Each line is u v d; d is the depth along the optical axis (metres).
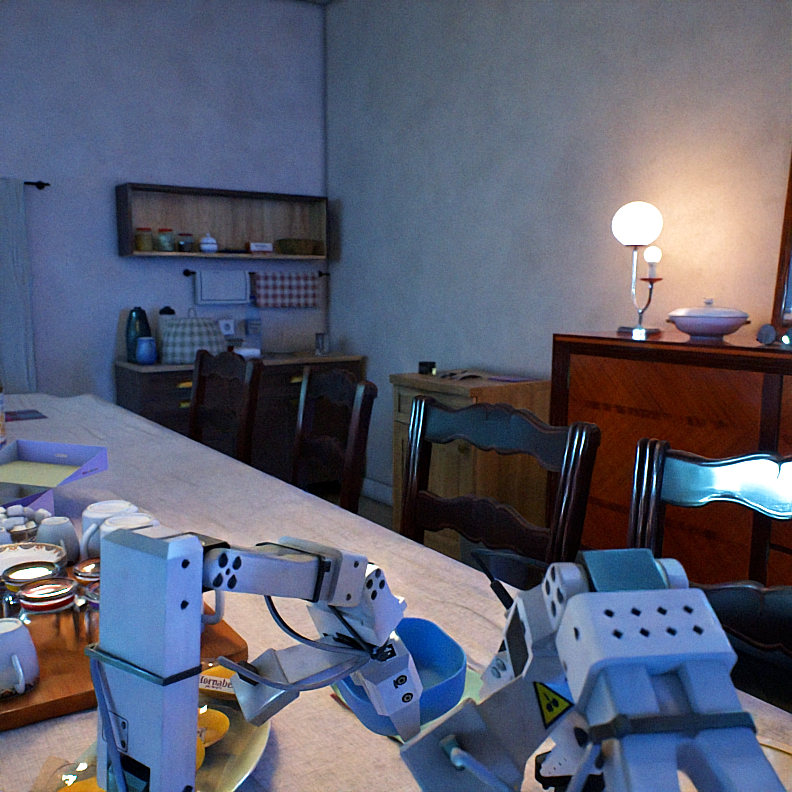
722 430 2.086
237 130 4.245
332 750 0.720
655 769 0.252
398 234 4.021
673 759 0.255
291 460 4.177
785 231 2.316
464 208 3.577
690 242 2.633
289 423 4.142
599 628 0.281
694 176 2.600
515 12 3.211
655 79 2.693
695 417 2.150
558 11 3.023
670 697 0.274
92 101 3.826
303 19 4.371
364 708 0.594
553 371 2.552
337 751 0.719
